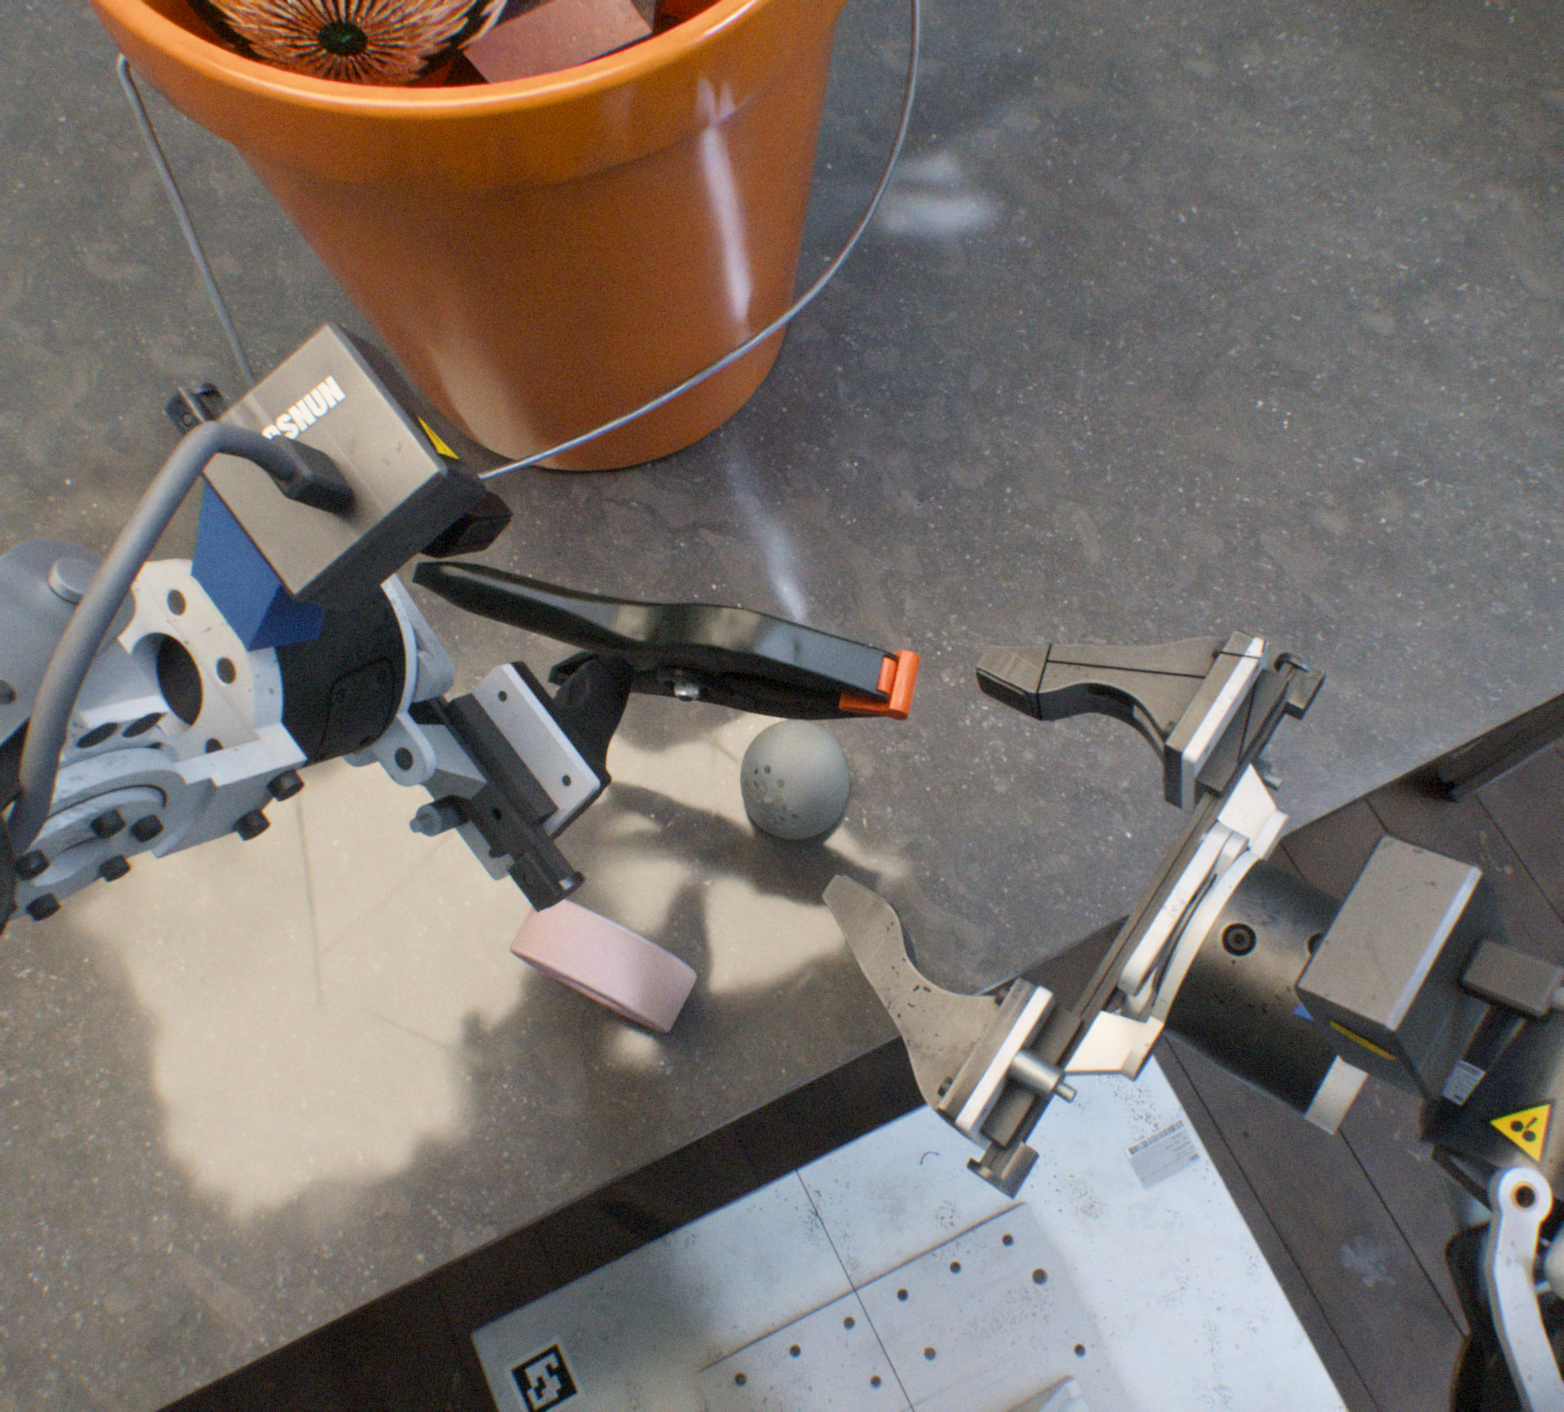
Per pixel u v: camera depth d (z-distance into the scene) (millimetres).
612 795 609
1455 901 297
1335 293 686
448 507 298
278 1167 562
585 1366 842
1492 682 621
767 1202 870
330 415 289
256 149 419
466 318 515
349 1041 577
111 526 654
